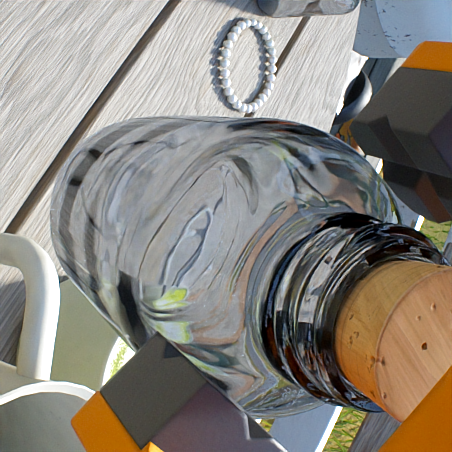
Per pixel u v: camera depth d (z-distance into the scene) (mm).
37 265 274
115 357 396
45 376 267
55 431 315
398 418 67
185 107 521
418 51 92
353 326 70
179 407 74
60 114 441
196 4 520
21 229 427
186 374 78
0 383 252
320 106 649
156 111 500
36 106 427
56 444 317
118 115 475
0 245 288
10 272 424
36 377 264
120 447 75
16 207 423
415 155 85
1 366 275
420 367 67
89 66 454
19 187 424
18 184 423
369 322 68
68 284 436
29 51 419
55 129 439
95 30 454
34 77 424
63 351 402
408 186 95
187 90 521
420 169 87
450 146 81
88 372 391
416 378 67
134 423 77
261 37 578
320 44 641
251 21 559
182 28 511
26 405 323
